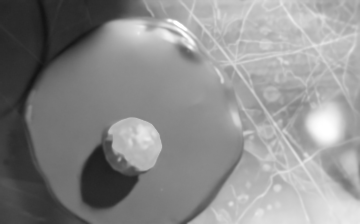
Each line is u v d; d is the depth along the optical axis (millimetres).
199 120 171
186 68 171
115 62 166
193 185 170
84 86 164
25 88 168
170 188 168
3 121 167
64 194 162
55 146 162
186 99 170
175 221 169
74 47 164
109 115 165
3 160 166
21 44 168
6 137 167
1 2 167
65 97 163
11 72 168
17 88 168
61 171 162
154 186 167
